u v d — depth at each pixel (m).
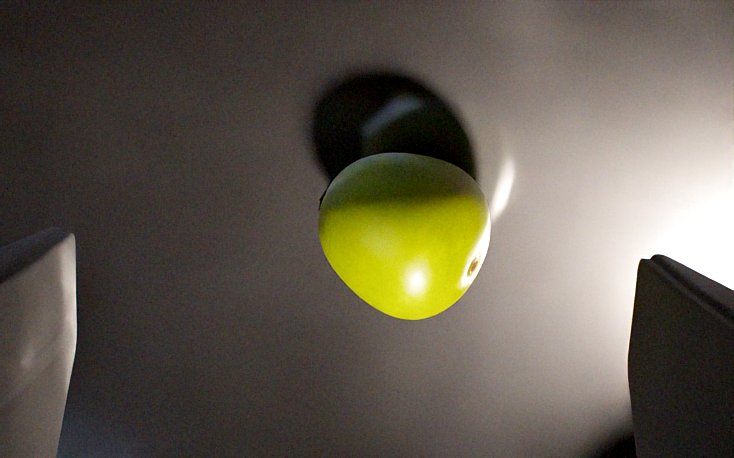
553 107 0.161
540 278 0.177
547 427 0.192
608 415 0.187
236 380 0.207
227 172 0.183
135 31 0.174
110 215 0.195
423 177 0.155
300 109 0.173
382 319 0.190
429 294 0.156
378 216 0.154
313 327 0.195
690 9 0.147
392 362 0.194
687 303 0.084
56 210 0.198
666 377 0.088
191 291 0.199
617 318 0.176
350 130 0.173
